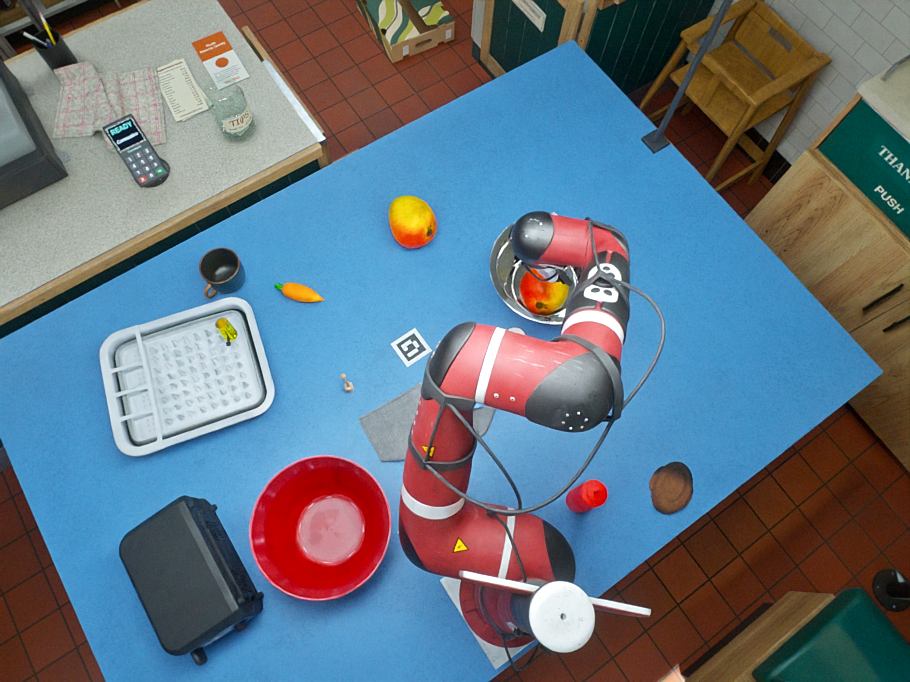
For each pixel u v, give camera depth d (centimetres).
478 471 142.9
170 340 147.8
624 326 87.1
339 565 133.8
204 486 140.0
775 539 226.7
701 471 144.2
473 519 101.4
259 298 156.4
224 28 188.0
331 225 164.3
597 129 177.6
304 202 166.5
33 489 138.6
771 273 162.9
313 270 159.5
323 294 157.3
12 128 151.8
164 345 145.3
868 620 174.9
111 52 183.7
